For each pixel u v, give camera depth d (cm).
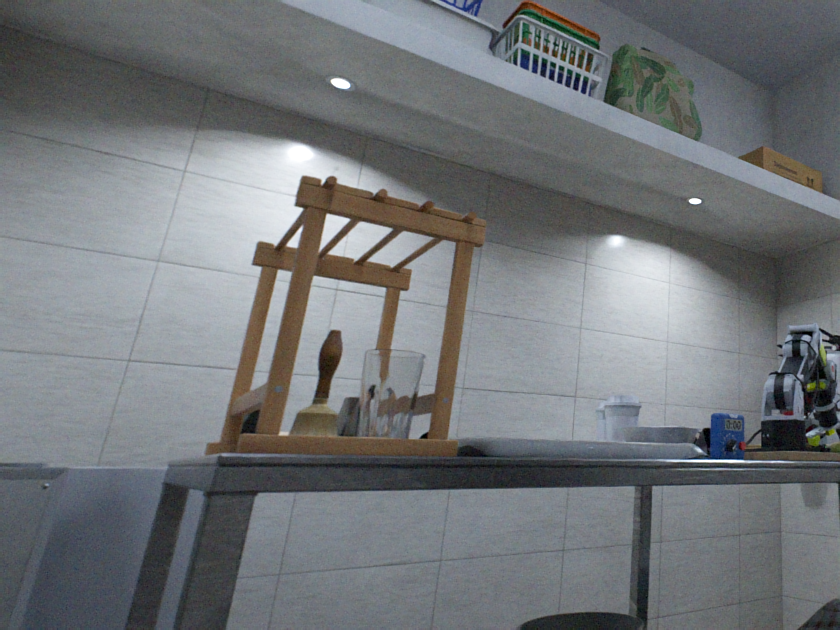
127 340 177.4
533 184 272.1
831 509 301.6
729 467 113.5
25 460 159.8
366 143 231.9
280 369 76.4
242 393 100.6
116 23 175.3
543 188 275.3
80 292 173.4
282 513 191.1
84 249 175.9
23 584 104.5
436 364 230.1
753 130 378.0
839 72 358.9
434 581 213.7
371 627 199.2
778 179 287.5
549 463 91.5
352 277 114.7
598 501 259.4
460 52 198.0
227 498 67.4
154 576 115.2
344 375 210.2
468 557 222.3
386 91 206.7
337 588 195.8
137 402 175.8
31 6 169.0
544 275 266.8
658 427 132.4
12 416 160.1
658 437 132.8
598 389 271.2
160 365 180.7
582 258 280.9
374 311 220.6
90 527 113.9
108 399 172.1
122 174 184.8
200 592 64.3
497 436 238.6
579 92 225.0
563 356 264.0
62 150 177.5
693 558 283.1
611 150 244.7
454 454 87.1
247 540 184.4
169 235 188.7
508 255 258.2
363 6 181.3
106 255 178.5
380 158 233.8
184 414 181.7
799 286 347.6
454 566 218.7
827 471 129.8
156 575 115.4
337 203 84.6
